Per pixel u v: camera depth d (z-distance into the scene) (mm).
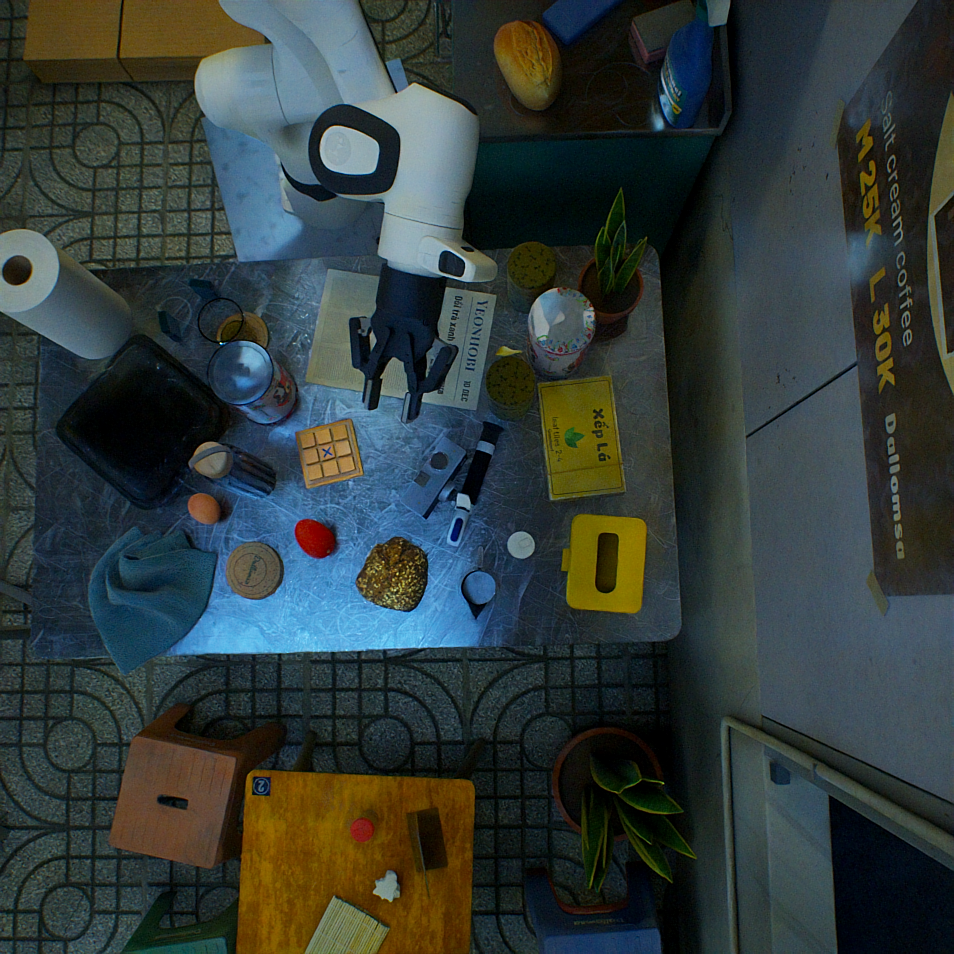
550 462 1280
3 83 2250
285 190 1448
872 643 867
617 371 1335
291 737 2006
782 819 1241
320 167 852
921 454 750
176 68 2175
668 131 1322
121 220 2188
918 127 742
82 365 1367
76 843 1992
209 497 1299
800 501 1073
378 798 1498
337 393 1346
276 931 1475
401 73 1552
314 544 1264
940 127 705
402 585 1264
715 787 1549
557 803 1774
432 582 1303
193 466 1114
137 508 1334
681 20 1310
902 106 771
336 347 1350
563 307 1194
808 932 1220
